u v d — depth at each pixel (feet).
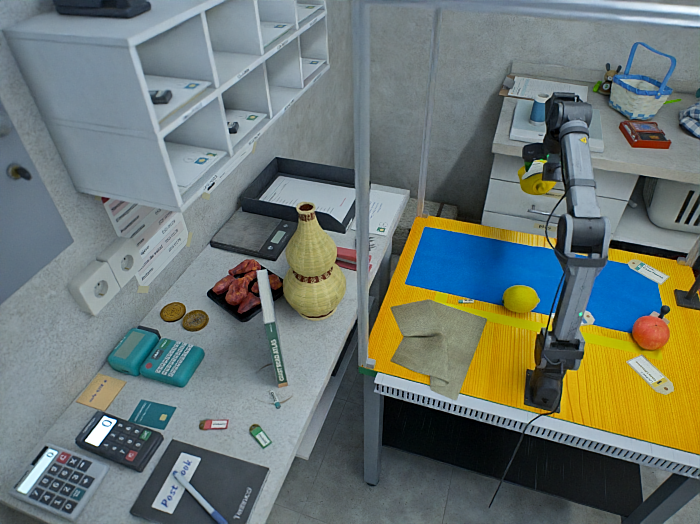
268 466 2.940
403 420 5.159
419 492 5.326
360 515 5.158
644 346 3.794
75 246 3.070
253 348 3.626
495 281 4.487
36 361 2.954
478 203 8.427
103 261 3.246
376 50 7.265
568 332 3.174
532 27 6.351
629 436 3.316
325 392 5.199
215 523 2.659
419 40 6.957
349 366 6.623
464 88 7.196
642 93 5.277
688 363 3.756
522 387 3.640
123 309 3.631
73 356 3.241
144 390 3.365
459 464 4.781
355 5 2.039
